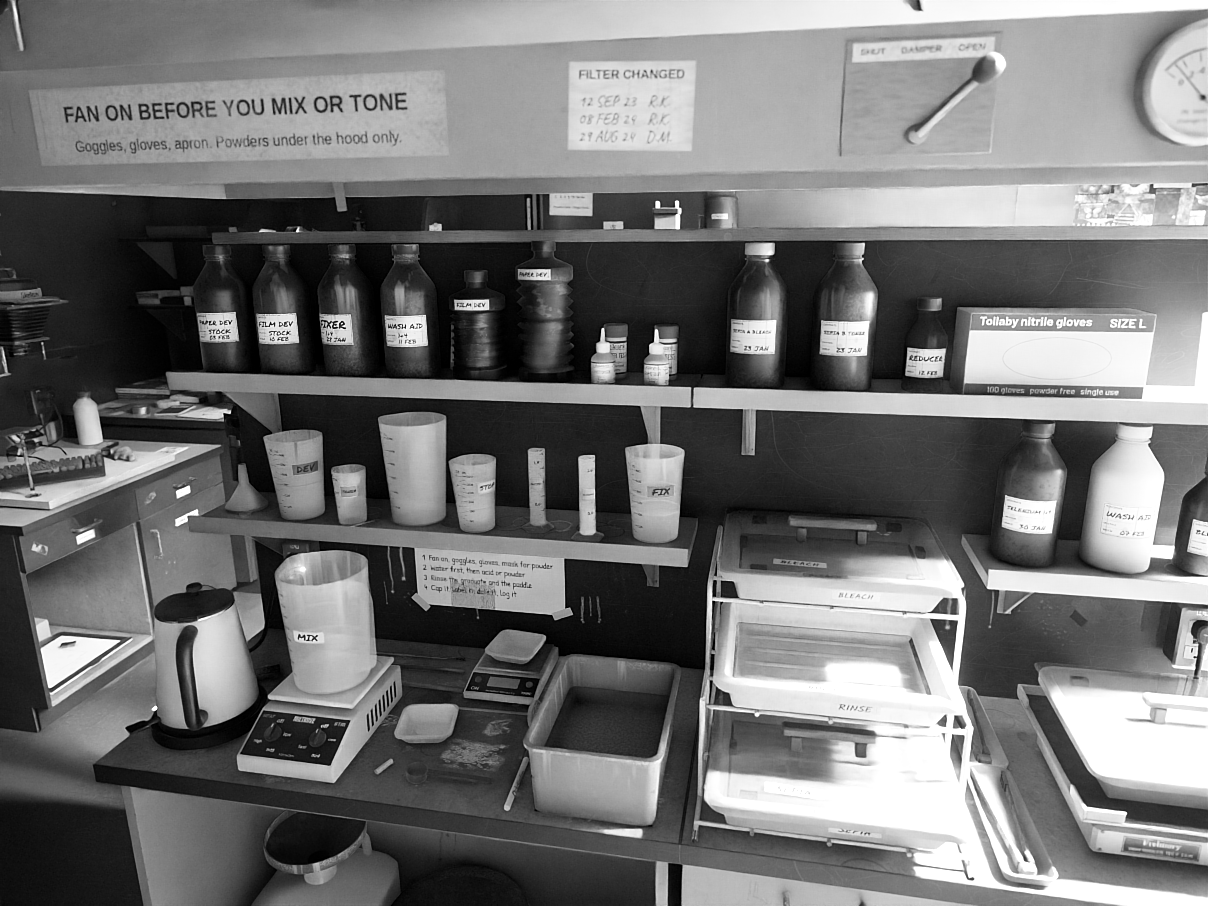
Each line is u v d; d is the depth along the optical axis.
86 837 2.334
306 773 1.226
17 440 3.259
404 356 1.353
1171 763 1.045
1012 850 1.075
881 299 1.318
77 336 3.773
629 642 1.564
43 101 0.972
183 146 0.952
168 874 1.441
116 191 1.271
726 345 1.286
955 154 0.797
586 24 0.858
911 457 1.372
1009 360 1.181
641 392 1.249
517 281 1.428
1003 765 1.239
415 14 0.925
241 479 1.525
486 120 0.877
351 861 1.662
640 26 0.841
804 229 1.308
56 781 2.571
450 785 1.231
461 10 0.916
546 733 1.232
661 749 1.124
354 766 1.276
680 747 1.315
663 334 1.326
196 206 4.112
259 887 1.713
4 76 0.974
